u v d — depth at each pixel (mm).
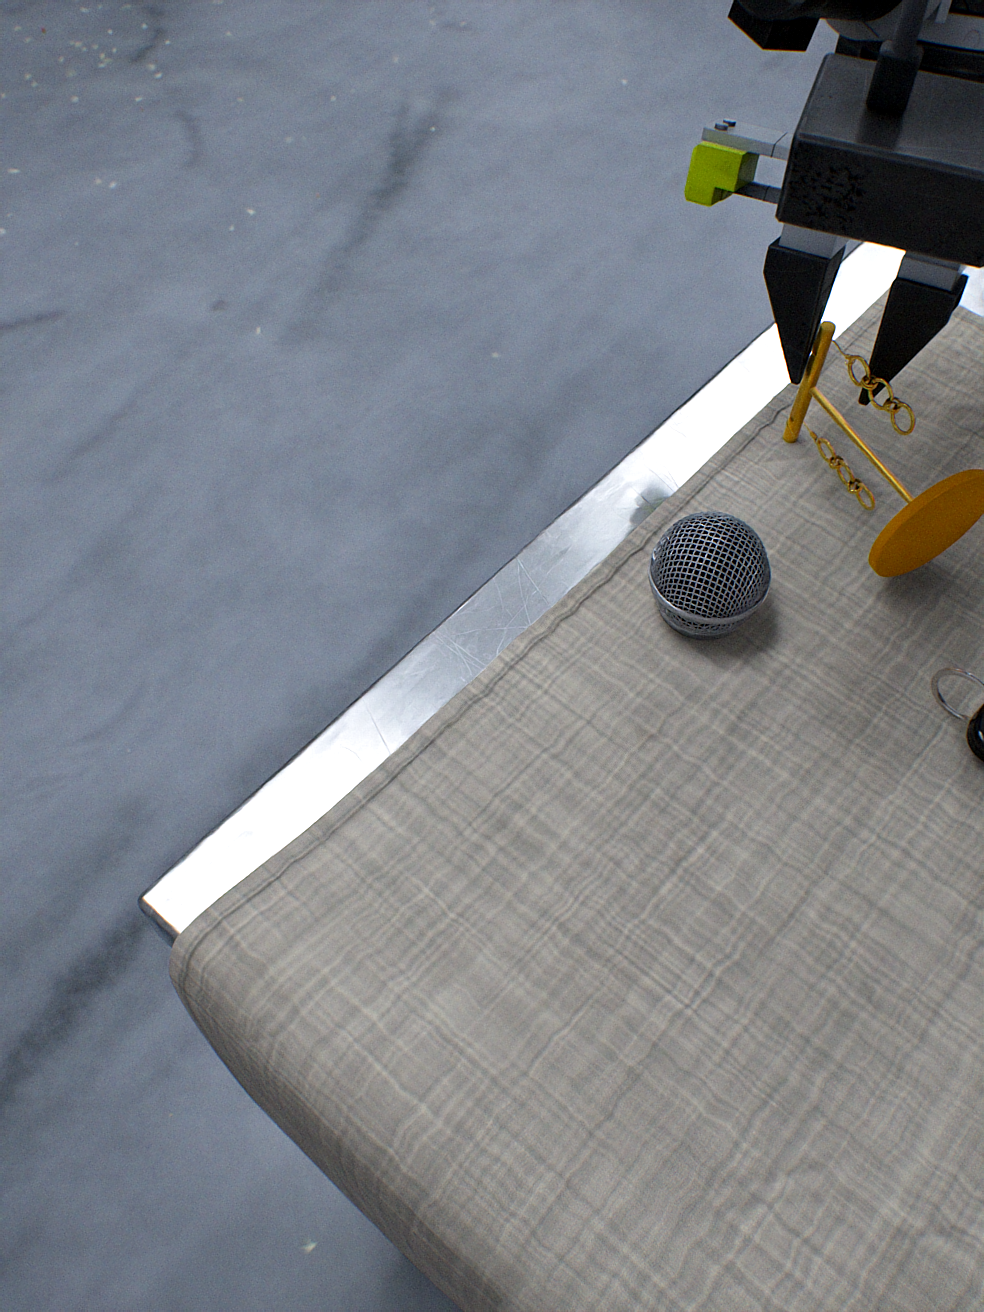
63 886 1369
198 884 450
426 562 1630
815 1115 400
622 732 482
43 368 1849
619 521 548
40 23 2418
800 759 476
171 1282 1141
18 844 1399
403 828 461
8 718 1495
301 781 474
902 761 475
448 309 1919
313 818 465
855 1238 379
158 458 1741
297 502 1692
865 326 619
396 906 442
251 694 1513
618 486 560
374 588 1606
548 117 2217
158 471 1727
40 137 2194
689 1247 375
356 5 2446
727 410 588
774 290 510
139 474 1724
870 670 500
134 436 1767
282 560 1634
